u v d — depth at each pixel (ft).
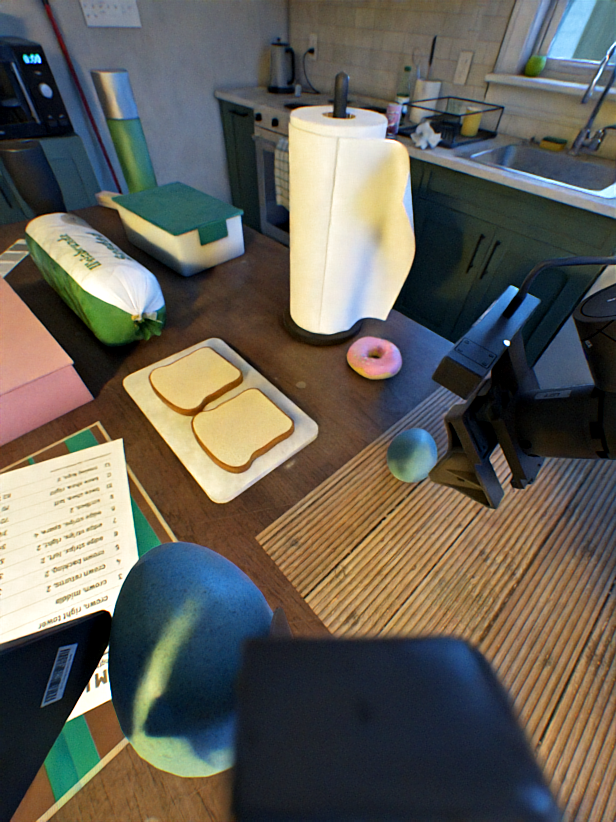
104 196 2.999
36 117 4.741
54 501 1.293
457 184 4.807
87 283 1.581
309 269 1.681
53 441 1.472
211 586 0.391
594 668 1.032
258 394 1.590
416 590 1.151
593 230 3.990
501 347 0.804
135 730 0.336
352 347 1.809
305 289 1.775
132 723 0.337
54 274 1.793
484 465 0.953
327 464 1.455
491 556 1.234
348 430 1.577
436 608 1.119
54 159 5.220
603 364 0.676
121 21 5.764
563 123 5.091
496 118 5.635
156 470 1.403
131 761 0.869
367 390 1.747
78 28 5.513
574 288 4.386
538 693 0.989
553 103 5.048
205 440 1.413
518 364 0.869
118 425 1.541
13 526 1.227
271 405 1.550
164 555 0.411
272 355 1.889
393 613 1.104
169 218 2.258
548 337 4.908
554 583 1.183
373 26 6.272
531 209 4.325
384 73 6.527
